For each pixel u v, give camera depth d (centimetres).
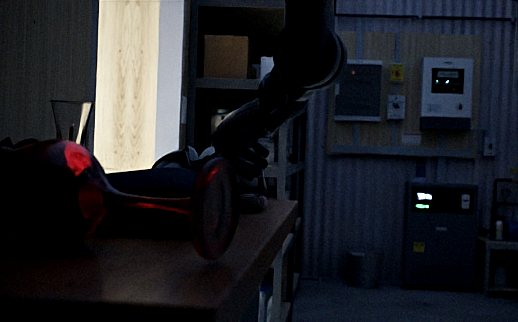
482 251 619.0
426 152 615.5
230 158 103.8
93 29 215.7
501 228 586.0
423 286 616.9
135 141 348.8
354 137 620.5
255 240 75.0
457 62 600.9
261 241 74.3
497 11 617.9
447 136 618.2
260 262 68.4
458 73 600.7
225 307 46.2
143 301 43.3
